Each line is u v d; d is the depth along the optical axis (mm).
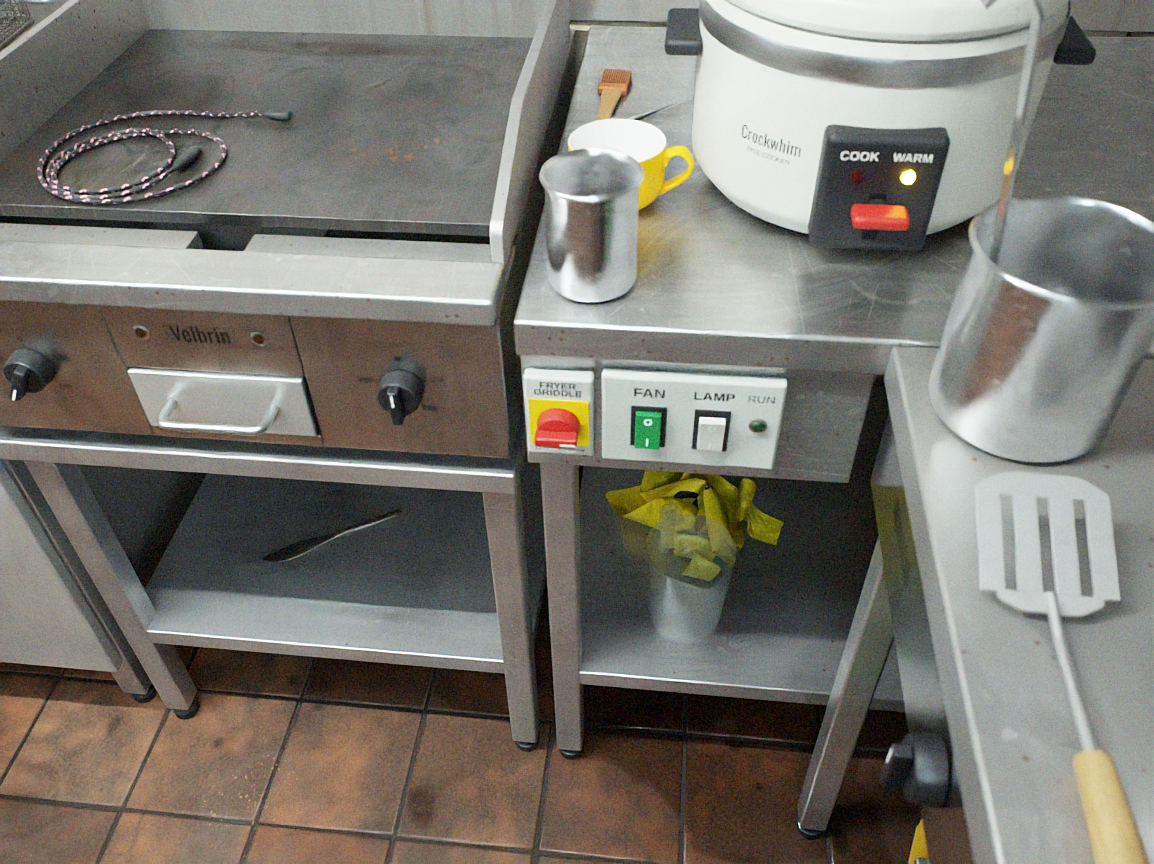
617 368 903
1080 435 697
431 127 1097
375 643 1347
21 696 1574
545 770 1464
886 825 1389
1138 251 695
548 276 915
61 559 1271
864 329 845
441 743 1497
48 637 1369
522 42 1270
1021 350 659
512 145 923
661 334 855
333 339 928
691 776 1449
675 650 1328
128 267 905
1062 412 679
